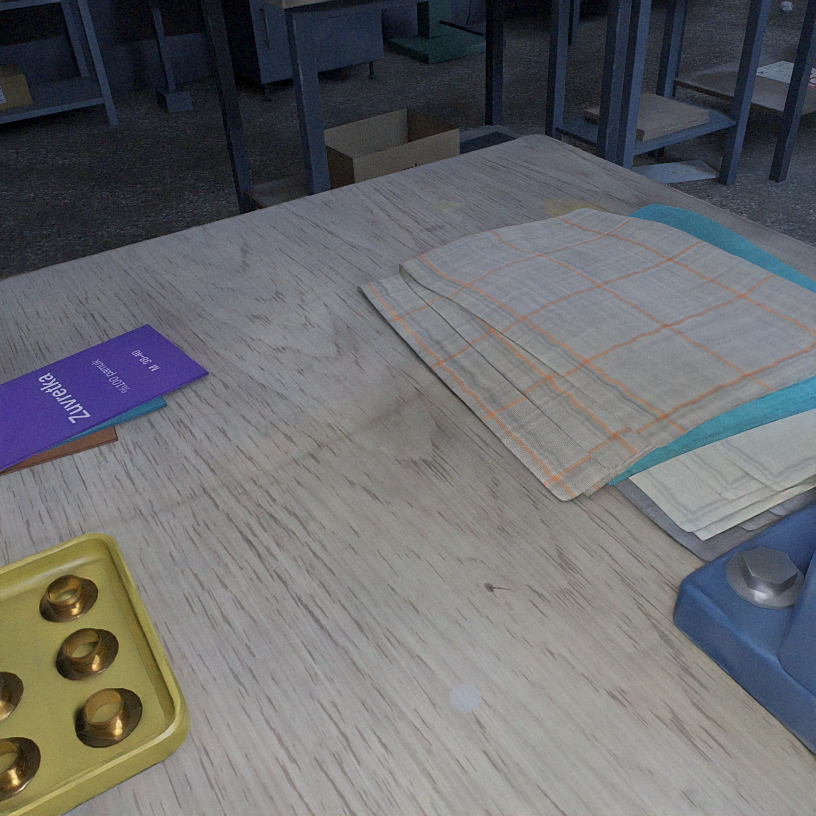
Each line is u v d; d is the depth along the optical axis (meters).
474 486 0.305
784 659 0.210
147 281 0.449
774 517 0.278
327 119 3.425
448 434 0.330
